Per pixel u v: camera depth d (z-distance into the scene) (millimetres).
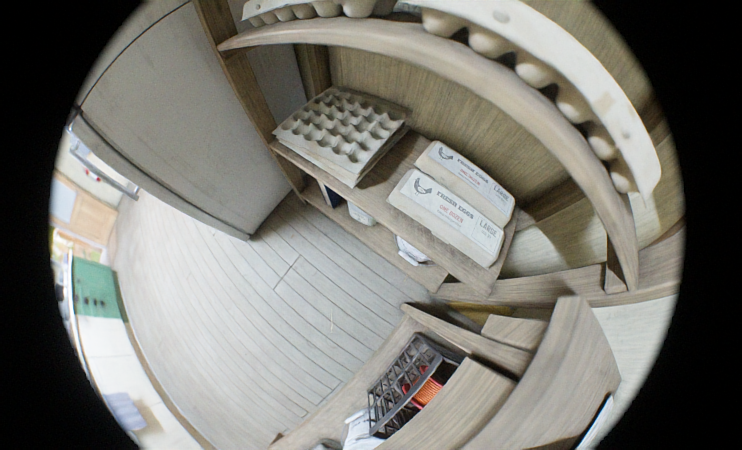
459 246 384
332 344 789
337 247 947
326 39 110
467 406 124
